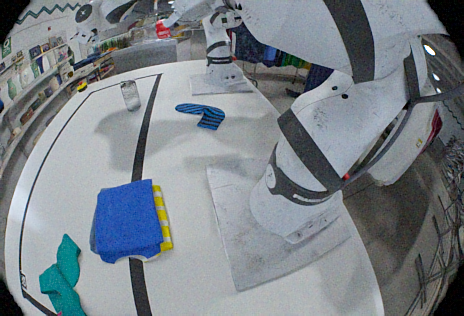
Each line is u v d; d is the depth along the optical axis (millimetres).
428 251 565
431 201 1083
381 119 104
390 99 89
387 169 589
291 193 203
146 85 752
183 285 218
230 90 678
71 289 134
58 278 129
